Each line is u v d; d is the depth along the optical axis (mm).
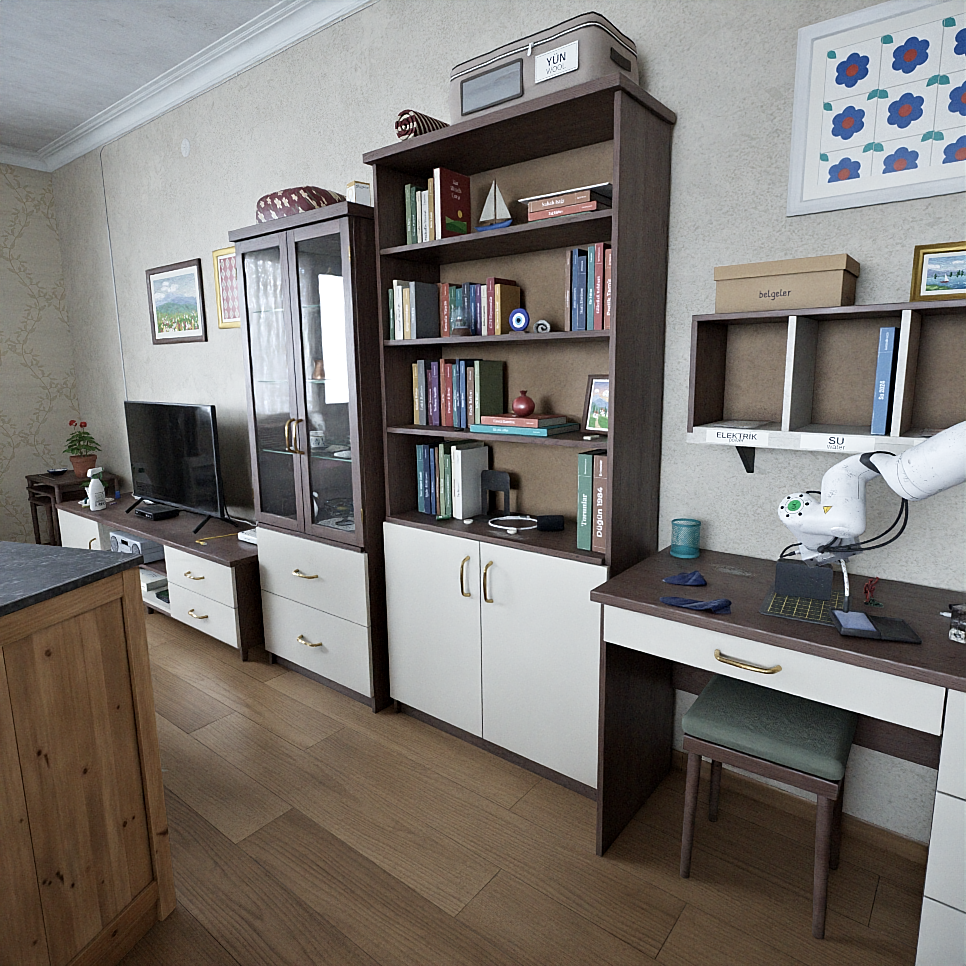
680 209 1834
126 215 3904
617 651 1672
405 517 2274
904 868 1668
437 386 2240
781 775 1457
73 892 1312
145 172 3688
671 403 1933
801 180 1622
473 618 2095
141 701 1447
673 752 2092
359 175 2617
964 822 1168
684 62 1771
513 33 2087
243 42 2872
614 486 1739
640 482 1869
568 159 2002
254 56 2907
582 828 1828
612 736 1699
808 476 1724
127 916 1436
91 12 2655
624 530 1816
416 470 2394
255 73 2940
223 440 3573
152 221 3718
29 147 4248
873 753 1721
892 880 1630
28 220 4434
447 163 2110
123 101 3523
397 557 2284
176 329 3706
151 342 3936
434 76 2310
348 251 2138
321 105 2698
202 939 1489
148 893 1492
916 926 1497
